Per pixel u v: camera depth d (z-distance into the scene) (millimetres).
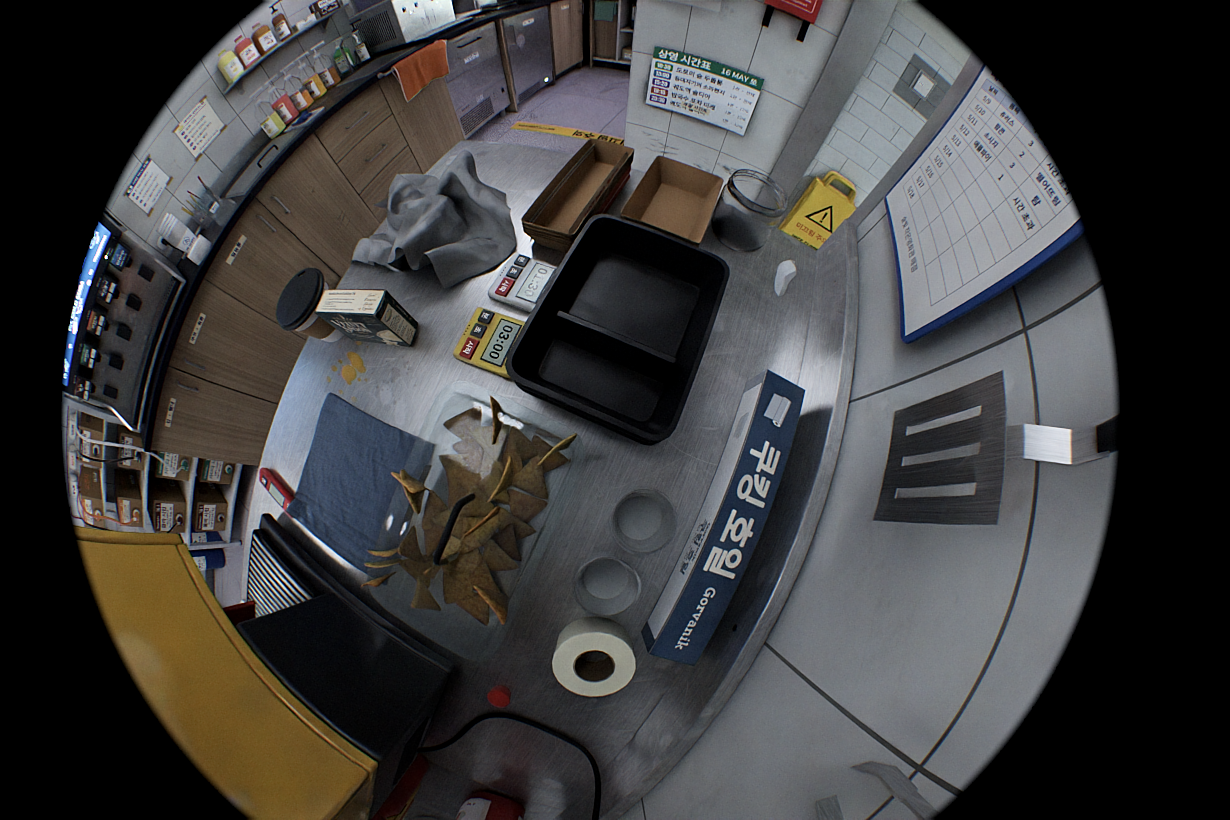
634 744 264
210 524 902
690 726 211
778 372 365
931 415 120
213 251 484
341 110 649
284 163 589
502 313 379
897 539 147
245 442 958
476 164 436
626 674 266
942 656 63
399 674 223
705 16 453
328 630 216
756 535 280
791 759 106
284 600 262
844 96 494
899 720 60
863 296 282
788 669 179
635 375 324
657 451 349
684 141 1107
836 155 771
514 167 431
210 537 975
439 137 1269
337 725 116
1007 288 65
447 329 376
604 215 312
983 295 89
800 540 244
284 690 109
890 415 200
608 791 218
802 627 196
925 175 132
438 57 761
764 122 824
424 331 377
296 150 600
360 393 363
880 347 235
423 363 369
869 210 276
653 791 186
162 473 547
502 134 1619
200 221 449
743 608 265
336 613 249
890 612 122
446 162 441
